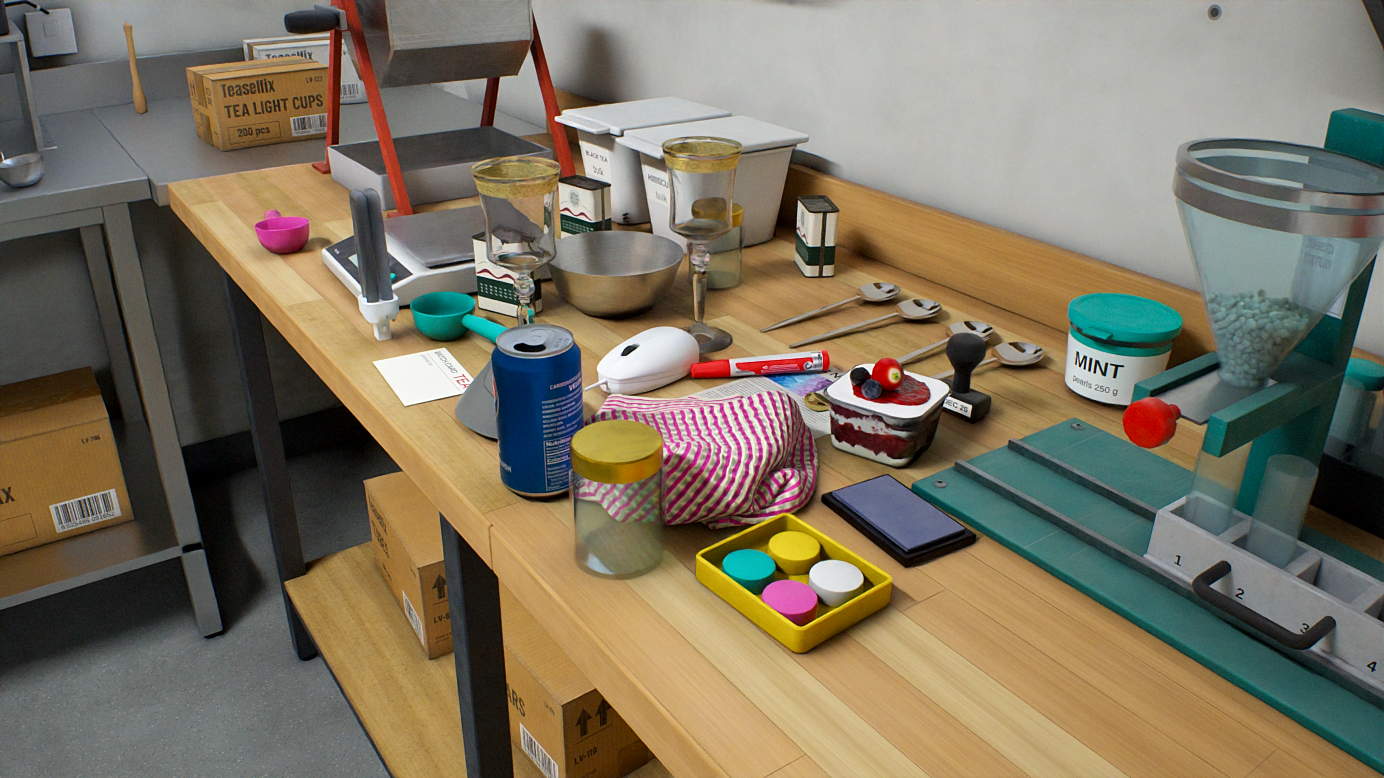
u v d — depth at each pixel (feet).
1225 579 2.129
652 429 2.281
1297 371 2.136
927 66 3.828
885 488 2.549
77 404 6.310
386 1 4.440
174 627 6.694
